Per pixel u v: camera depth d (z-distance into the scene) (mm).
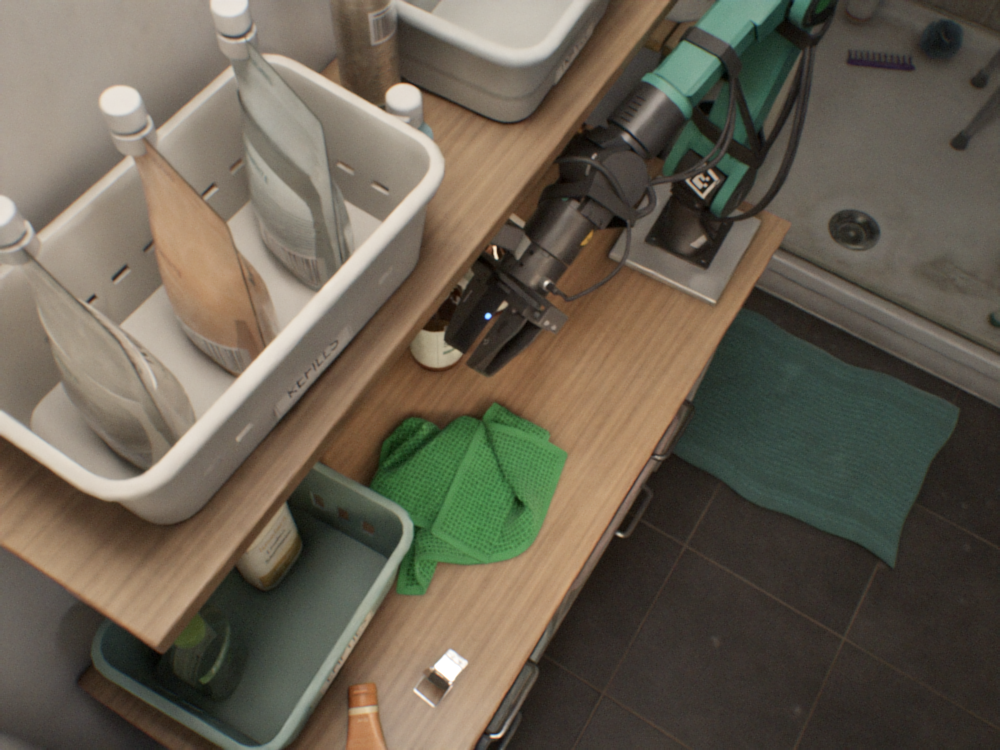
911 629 1926
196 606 641
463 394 1200
